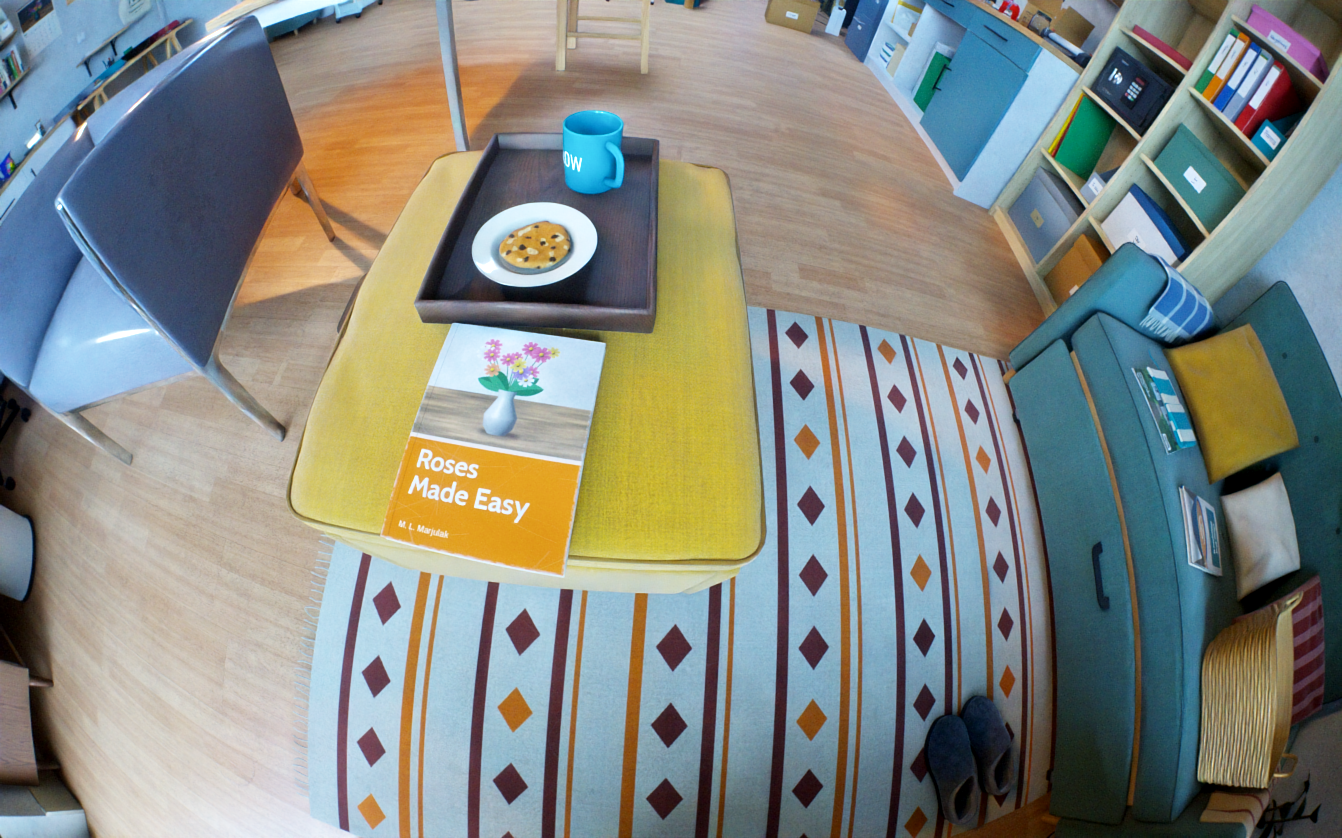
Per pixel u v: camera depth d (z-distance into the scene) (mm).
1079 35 1021
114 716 301
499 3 2313
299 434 775
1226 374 559
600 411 435
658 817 564
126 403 674
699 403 455
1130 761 388
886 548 855
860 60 2484
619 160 500
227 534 637
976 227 1561
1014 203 1532
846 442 959
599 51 1841
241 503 676
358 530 352
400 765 529
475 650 661
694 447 436
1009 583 847
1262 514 420
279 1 527
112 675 354
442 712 597
